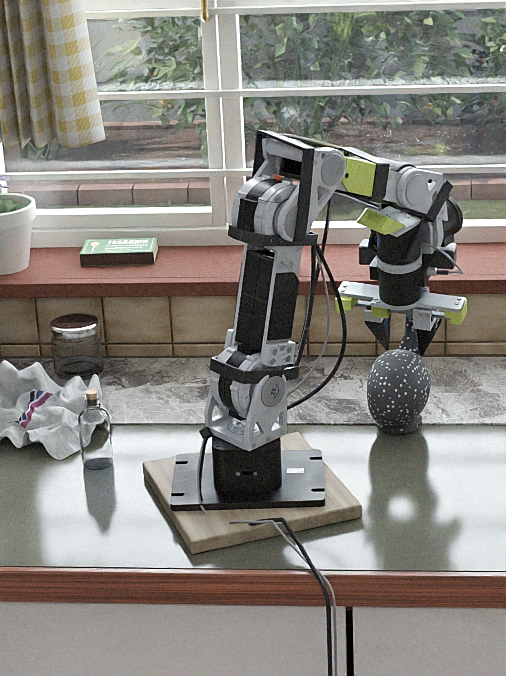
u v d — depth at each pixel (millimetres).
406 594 1576
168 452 1860
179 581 1595
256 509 1679
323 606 1628
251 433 1663
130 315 2131
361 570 1583
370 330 1901
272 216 1609
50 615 1665
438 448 1838
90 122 1966
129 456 1854
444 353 2113
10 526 1702
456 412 1926
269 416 1676
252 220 1613
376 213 1759
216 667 1673
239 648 1659
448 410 1933
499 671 1641
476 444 1843
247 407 1663
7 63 1949
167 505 1703
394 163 1753
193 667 1676
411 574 1570
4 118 1958
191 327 2130
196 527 1647
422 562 1591
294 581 1582
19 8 1905
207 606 1641
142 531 1679
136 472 1813
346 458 1824
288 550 1626
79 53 1926
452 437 1864
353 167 1669
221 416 1727
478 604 1573
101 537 1670
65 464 1841
